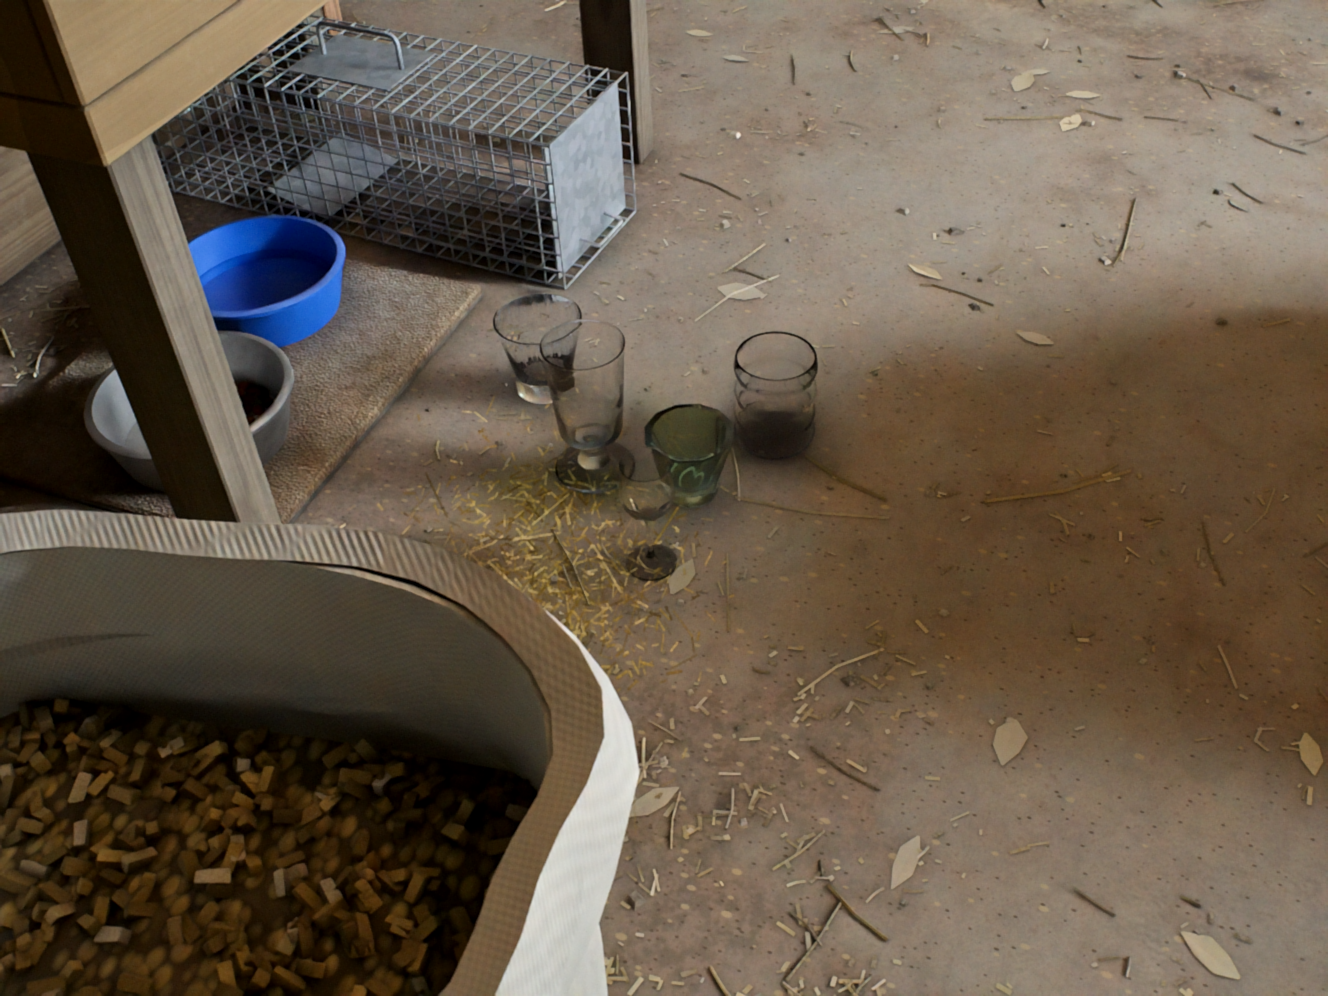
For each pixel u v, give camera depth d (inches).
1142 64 73.04
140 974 24.22
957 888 37.26
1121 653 43.13
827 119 69.93
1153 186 63.81
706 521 48.34
